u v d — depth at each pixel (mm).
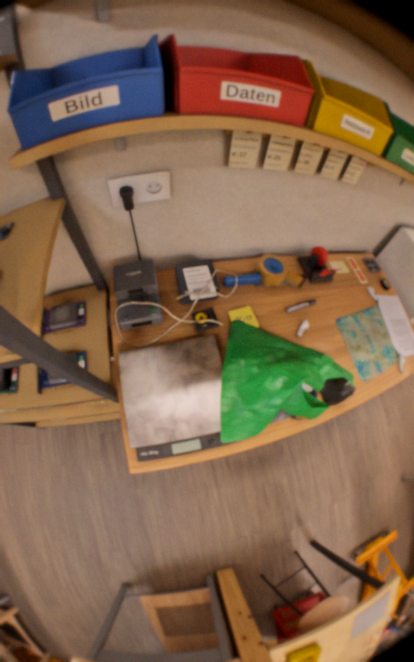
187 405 546
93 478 1214
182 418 532
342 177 490
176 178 479
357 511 1039
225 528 1088
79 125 166
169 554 1004
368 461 1205
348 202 588
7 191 362
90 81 118
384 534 876
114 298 708
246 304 702
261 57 164
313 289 736
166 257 747
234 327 646
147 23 111
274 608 701
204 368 585
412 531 787
